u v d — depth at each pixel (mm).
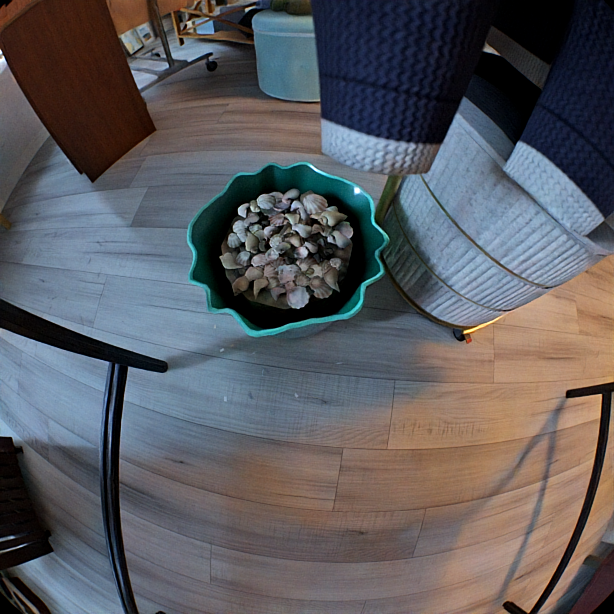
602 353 659
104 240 779
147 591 387
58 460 526
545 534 431
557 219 216
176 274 738
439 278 488
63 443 550
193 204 817
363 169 148
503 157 229
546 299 732
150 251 762
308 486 569
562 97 68
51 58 303
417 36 63
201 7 1636
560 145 92
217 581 446
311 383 653
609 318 710
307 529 526
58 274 738
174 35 1628
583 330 694
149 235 781
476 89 237
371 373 661
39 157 1023
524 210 251
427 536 505
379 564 480
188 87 1102
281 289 413
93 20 308
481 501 530
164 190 841
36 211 852
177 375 649
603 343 673
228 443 600
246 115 976
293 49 735
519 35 99
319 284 428
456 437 602
